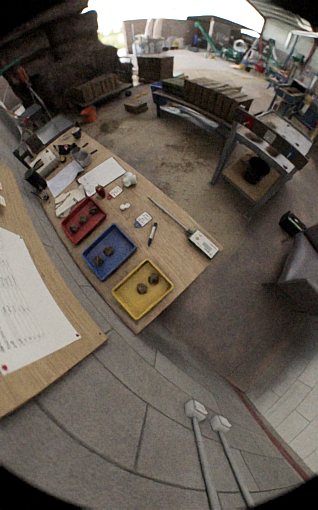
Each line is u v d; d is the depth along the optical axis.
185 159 2.001
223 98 1.305
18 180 0.750
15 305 0.233
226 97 1.254
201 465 0.147
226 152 1.334
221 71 3.242
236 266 1.675
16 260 0.332
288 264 1.302
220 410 0.557
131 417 0.242
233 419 0.516
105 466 0.080
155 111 2.320
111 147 2.083
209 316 1.561
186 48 4.691
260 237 1.750
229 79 2.996
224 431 0.338
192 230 0.870
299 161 0.788
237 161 1.752
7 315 0.195
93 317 0.554
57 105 2.066
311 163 2.121
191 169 1.958
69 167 0.988
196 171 1.953
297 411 0.586
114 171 0.962
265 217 1.810
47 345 0.239
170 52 4.212
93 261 0.817
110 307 0.789
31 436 0.059
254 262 1.683
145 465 0.115
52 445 0.069
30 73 1.143
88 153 1.020
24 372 0.142
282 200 1.877
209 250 0.809
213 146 2.076
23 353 0.170
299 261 1.216
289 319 1.518
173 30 3.328
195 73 3.018
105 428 0.169
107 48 1.395
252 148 1.107
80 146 1.046
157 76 2.367
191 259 0.830
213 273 1.661
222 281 1.641
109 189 0.934
